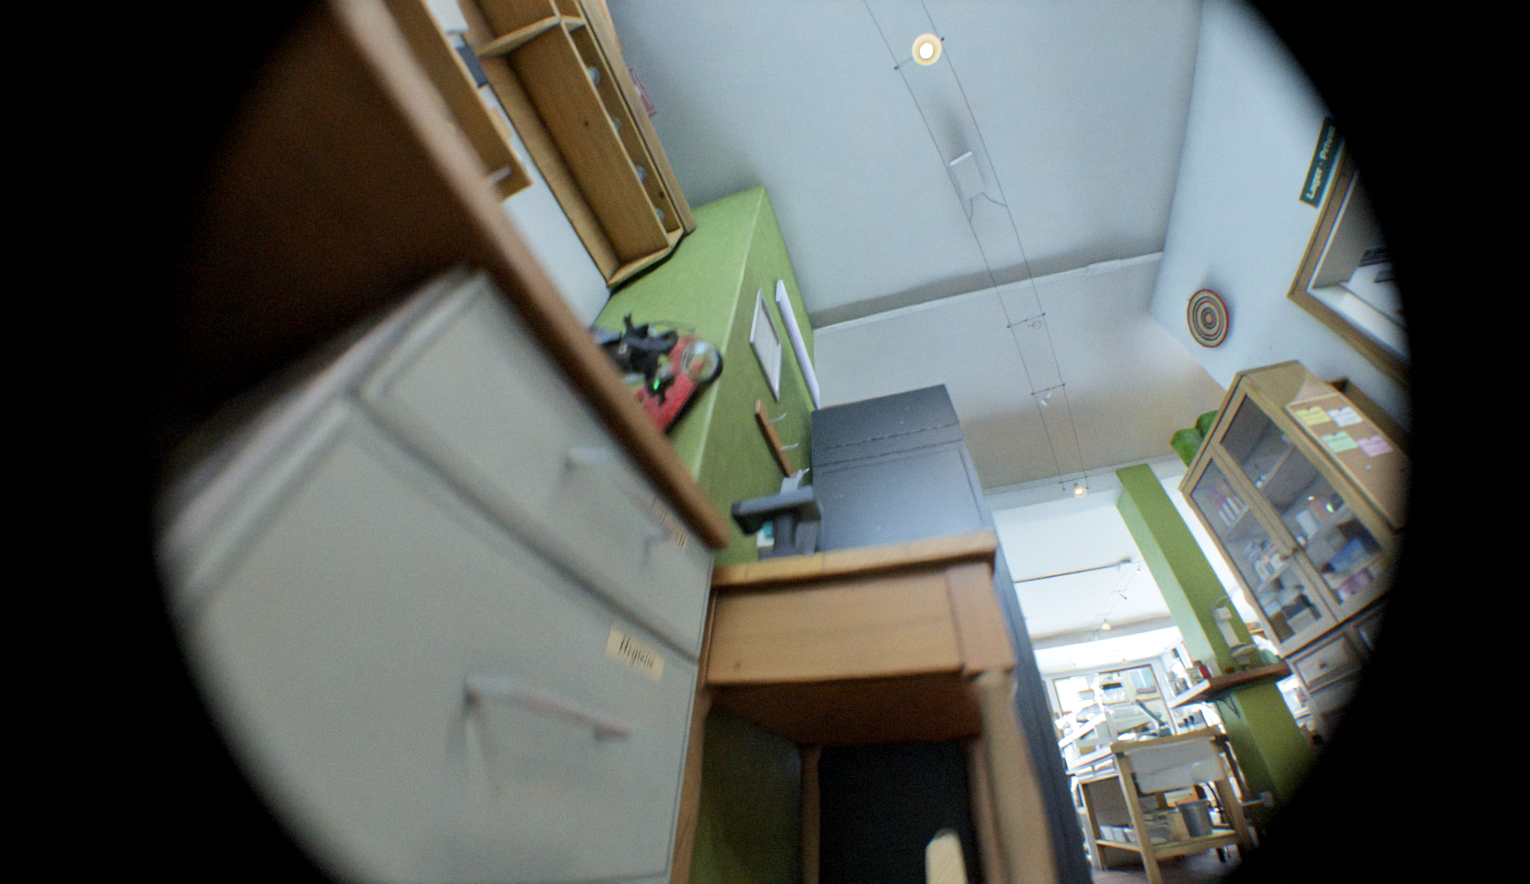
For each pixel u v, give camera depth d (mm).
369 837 161
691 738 502
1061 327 2744
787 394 1687
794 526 761
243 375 412
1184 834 1922
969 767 828
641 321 1390
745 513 781
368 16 209
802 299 2669
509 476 309
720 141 2079
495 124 906
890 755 970
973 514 1354
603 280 1652
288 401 220
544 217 1362
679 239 1941
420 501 239
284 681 151
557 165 1448
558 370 384
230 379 418
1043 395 3174
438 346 269
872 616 536
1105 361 2913
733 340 1165
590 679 339
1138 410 3227
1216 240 1853
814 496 766
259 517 158
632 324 731
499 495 297
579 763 303
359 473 207
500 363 320
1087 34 1611
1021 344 2862
